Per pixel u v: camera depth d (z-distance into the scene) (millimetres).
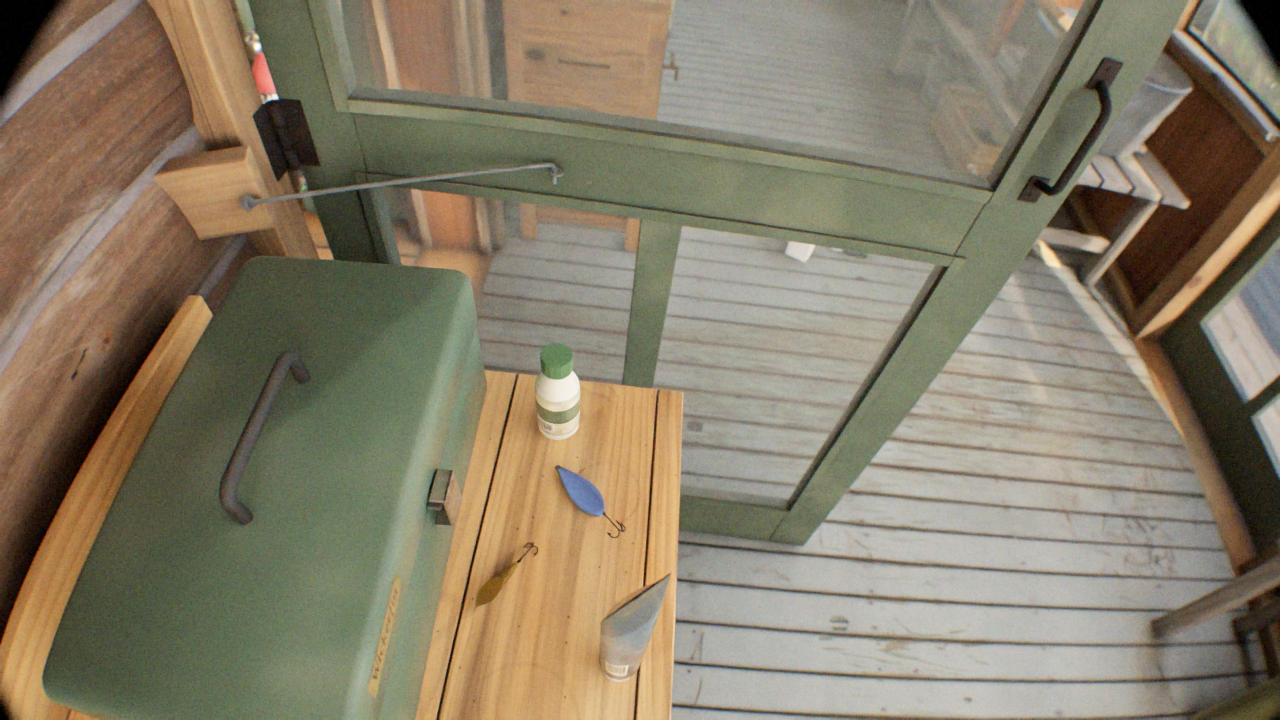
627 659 405
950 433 1672
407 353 449
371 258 810
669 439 613
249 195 582
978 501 1549
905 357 869
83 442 477
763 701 1218
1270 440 1797
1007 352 1884
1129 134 1733
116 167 475
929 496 1545
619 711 462
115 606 320
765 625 1311
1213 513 1598
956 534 1487
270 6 544
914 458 1610
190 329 561
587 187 693
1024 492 1580
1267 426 1834
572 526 548
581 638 492
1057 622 1371
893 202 669
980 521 1516
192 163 546
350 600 341
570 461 587
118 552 338
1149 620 1390
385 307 473
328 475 385
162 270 550
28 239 392
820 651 1290
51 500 444
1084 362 1900
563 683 470
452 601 498
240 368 426
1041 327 1974
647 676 480
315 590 342
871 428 1015
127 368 523
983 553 1463
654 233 737
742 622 1310
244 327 448
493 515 547
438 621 488
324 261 496
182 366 556
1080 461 1661
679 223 716
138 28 464
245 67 576
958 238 697
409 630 412
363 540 363
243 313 456
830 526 1467
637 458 596
